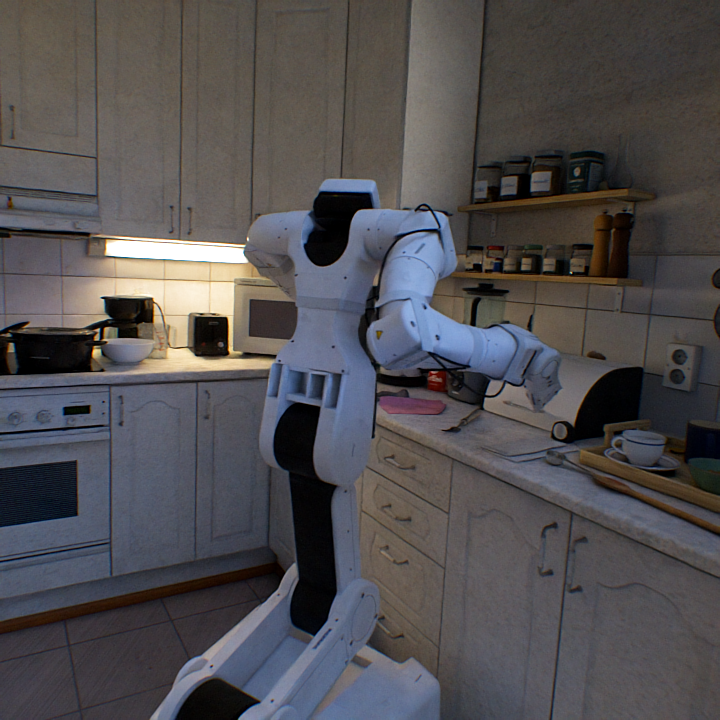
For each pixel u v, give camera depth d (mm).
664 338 1594
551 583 1183
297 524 1360
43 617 2122
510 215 2071
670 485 1113
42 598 2121
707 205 1495
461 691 1429
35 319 2456
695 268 1518
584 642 1119
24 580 2018
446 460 1454
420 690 1328
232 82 2394
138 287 2640
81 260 2511
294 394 1298
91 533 2104
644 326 1642
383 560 1711
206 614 2239
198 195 2393
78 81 2125
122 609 2244
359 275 1244
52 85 2088
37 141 2089
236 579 2481
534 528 1217
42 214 2033
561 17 1863
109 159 2211
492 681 1336
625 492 1109
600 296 1760
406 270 983
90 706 1750
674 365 1534
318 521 1319
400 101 2031
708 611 918
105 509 2116
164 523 2233
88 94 2147
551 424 1544
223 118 2396
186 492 2259
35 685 1824
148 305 2479
